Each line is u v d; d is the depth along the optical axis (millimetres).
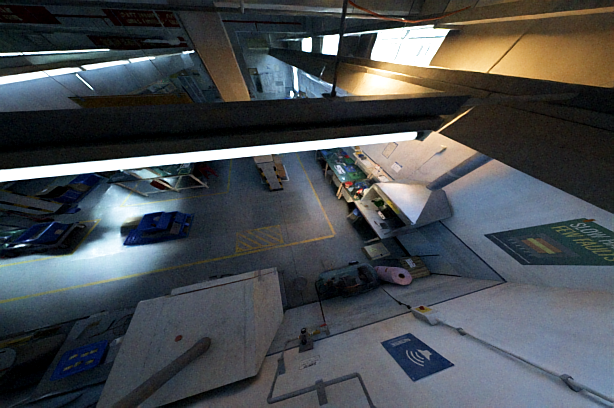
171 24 3298
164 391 722
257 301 1031
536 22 841
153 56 2491
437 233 1854
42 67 1112
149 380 555
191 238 2756
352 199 2575
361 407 539
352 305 1583
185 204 3335
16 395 1223
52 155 245
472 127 614
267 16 3471
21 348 1232
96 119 229
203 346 799
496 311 929
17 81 986
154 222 2630
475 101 369
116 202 3360
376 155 2557
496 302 1030
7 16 2830
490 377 544
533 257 1118
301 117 297
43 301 2070
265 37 5486
